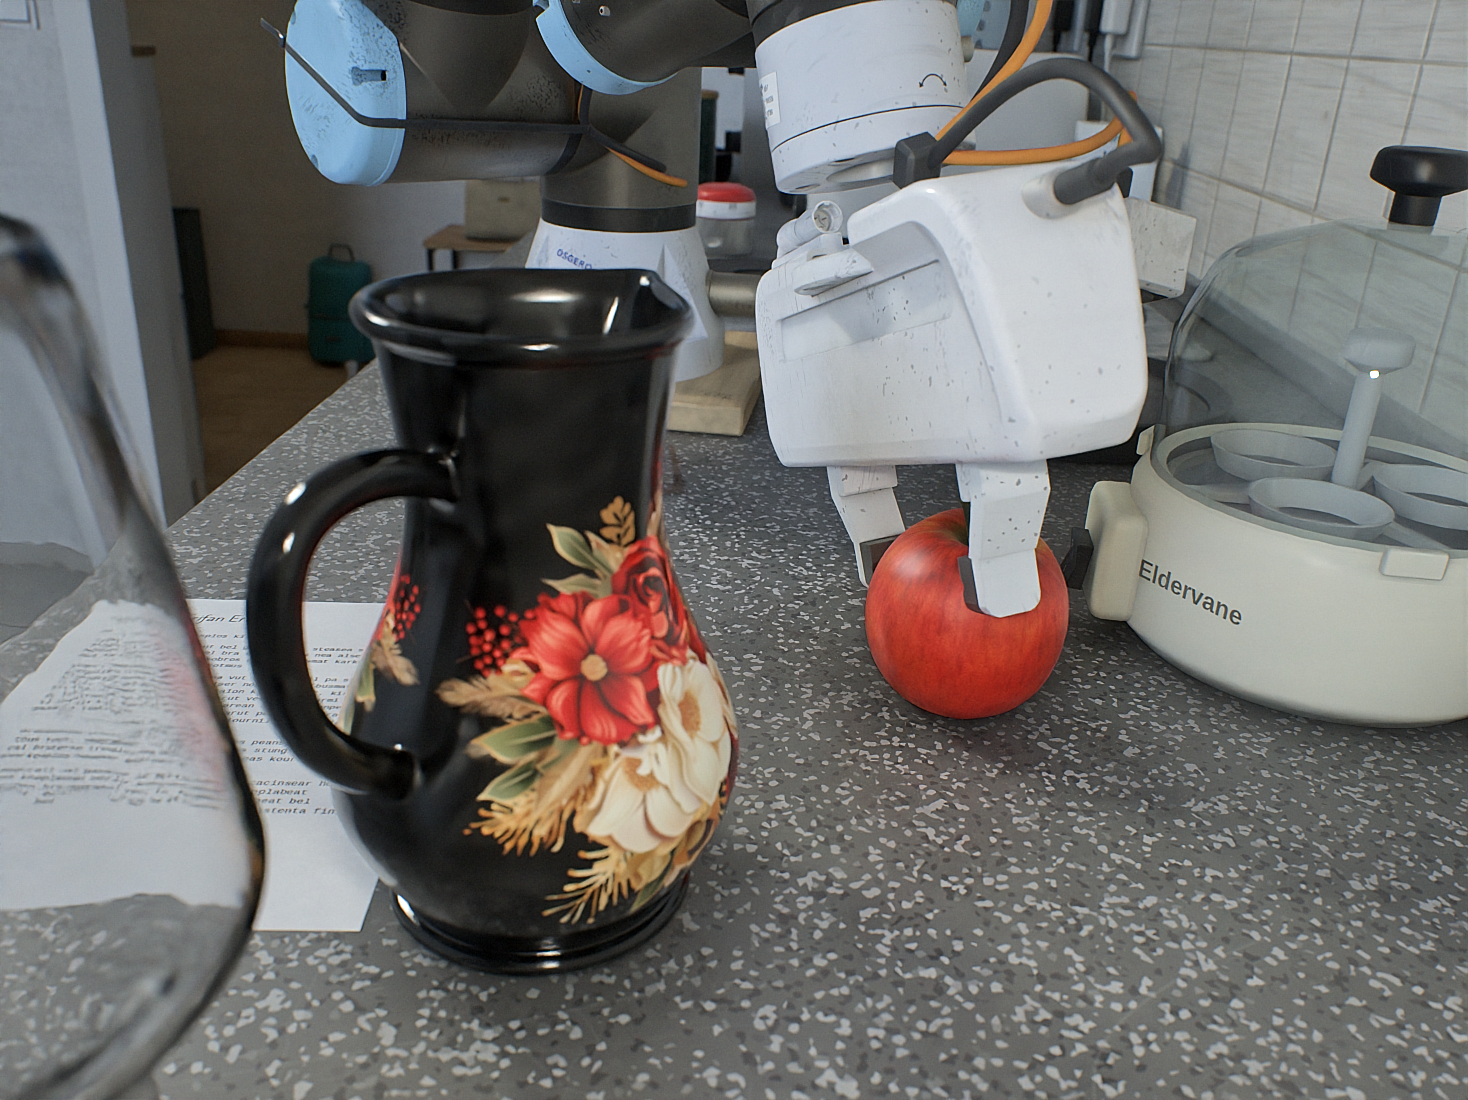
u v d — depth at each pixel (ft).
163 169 8.475
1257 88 3.130
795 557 1.693
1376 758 1.284
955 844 1.114
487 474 0.793
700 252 2.320
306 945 0.956
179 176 13.086
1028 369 0.965
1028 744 1.277
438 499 0.804
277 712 0.724
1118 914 1.036
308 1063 0.850
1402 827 1.172
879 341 1.200
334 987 0.917
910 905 1.034
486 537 0.819
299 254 13.364
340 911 0.992
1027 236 0.974
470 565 0.831
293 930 0.971
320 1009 0.896
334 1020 0.887
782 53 1.192
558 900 0.864
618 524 0.843
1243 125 3.209
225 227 13.280
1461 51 2.196
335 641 1.408
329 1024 0.884
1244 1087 0.870
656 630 0.885
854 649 1.452
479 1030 0.885
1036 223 0.978
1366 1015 0.941
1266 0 3.105
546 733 0.838
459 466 0.795
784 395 1.496
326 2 1.810
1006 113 3.767
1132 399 0.991
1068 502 1.944
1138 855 1.112
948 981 0.953
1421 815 1.192
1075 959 0.983
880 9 1.151
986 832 1.133
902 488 1.967
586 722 0.846
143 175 7.740
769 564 1.667
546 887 0.852
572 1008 0.909
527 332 0.943
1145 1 4.096
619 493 0.833
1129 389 0.990
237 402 11.878
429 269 12.283
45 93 7.267
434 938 0.945
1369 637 1.277
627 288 0.954
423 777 0.835
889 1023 0.910
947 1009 0.926
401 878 0.866
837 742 1.263
